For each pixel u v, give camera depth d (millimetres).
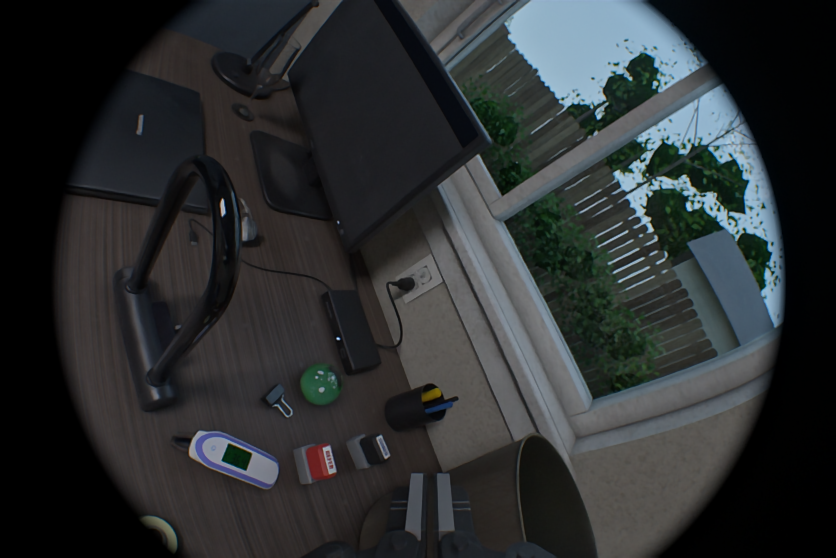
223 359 444
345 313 627
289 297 583
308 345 565
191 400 386
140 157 450
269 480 397
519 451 358
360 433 557
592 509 483
